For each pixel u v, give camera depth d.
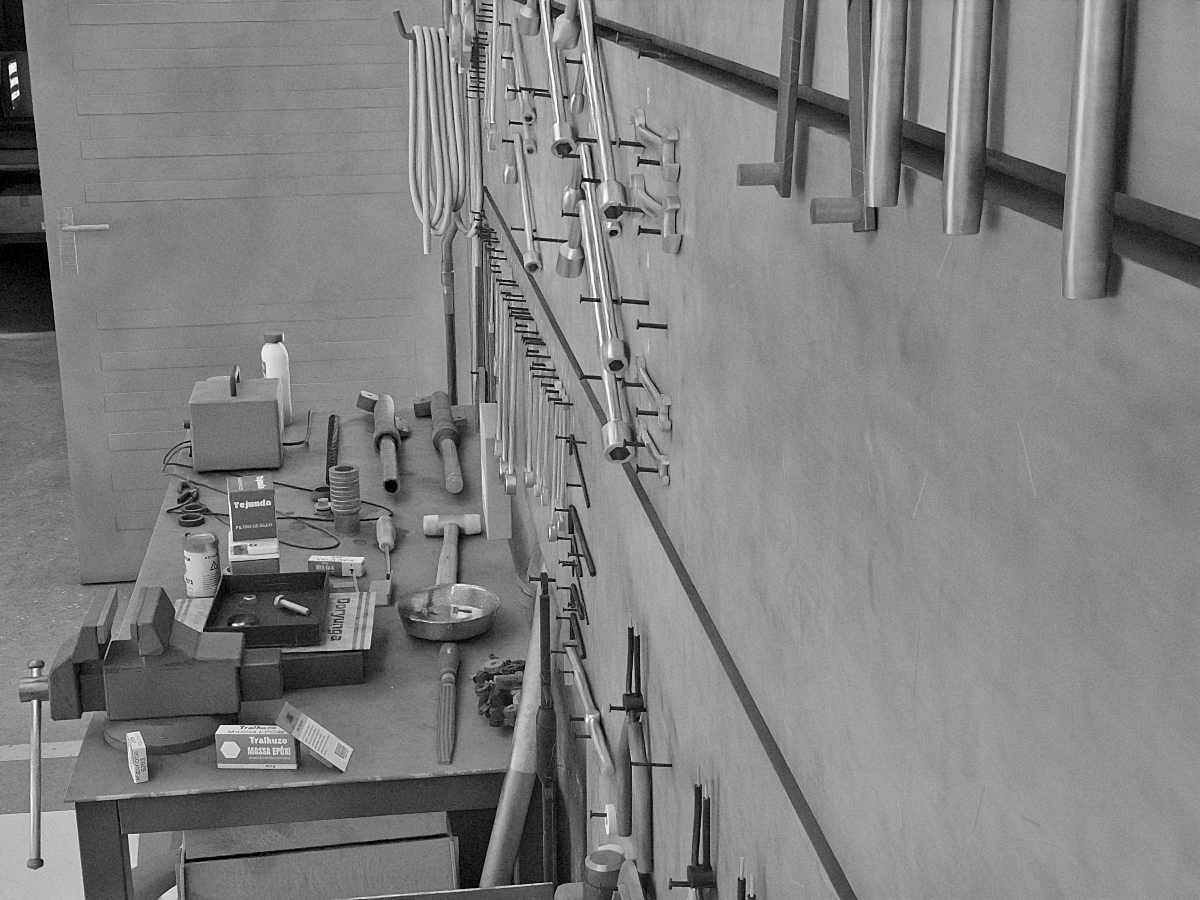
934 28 0.538
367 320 4.892
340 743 2.122
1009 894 0.508
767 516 0.804
